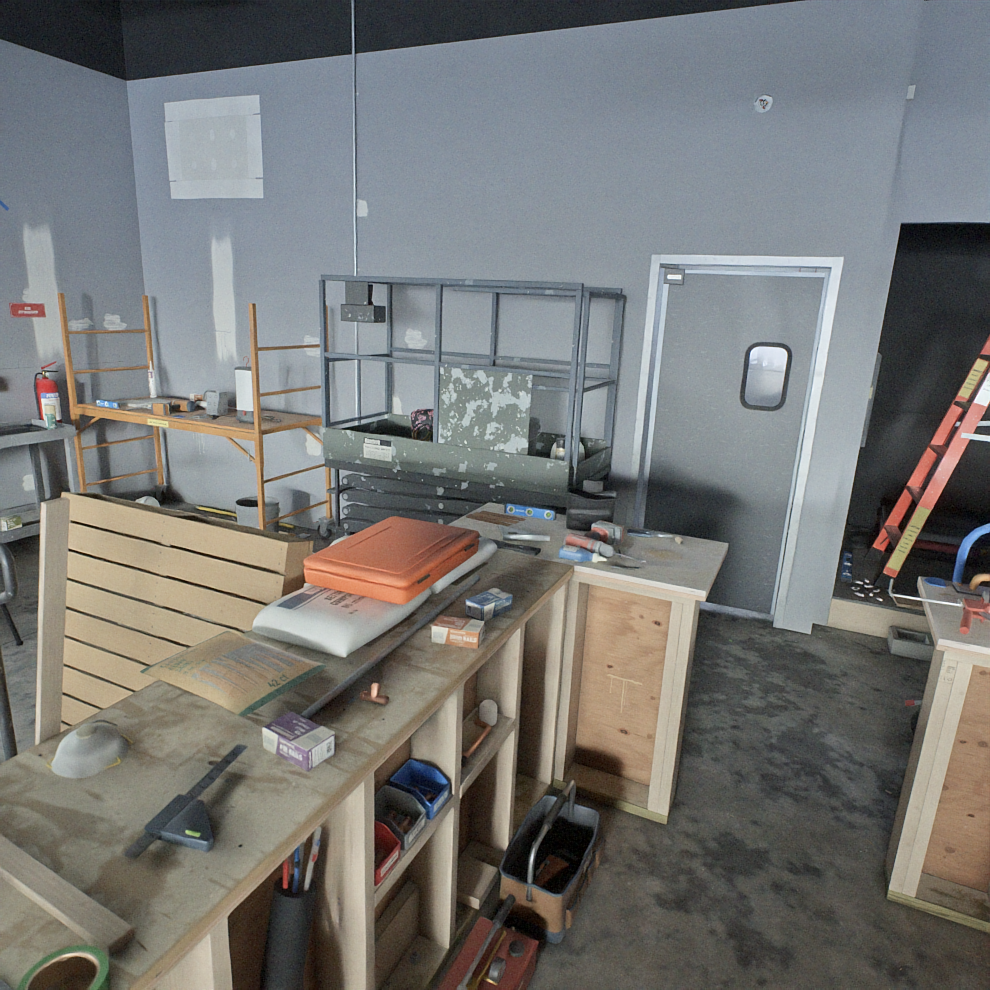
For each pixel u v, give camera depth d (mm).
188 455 6091
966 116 3500
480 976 1851
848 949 2123
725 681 3628
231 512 6007
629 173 4056
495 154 4362
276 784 1309
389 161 4673
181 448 6108
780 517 4207
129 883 1078
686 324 4152
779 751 3068
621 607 2632
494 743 2106
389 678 1689
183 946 994
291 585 2143
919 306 5354
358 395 4669
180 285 5692
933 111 3550
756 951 2102
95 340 5545
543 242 4359
